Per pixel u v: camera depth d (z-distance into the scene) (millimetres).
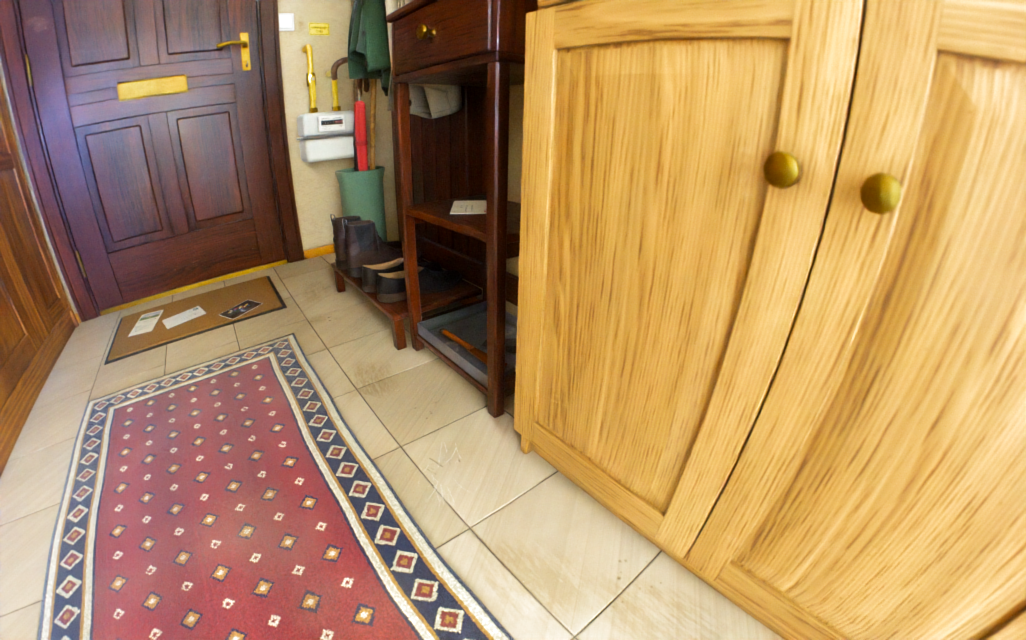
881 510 288
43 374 887
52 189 1029
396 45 766
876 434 284
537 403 692
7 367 693
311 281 1638
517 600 535
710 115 328
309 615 478
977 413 212
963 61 164
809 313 312
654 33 335
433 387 1008
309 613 481
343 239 1368
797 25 238
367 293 1227
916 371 248
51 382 894
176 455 718
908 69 191
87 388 891
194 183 1432
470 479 748
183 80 1224
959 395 222
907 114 203
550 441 691
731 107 310
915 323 242
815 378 321
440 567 569
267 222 1720
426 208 940
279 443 789
